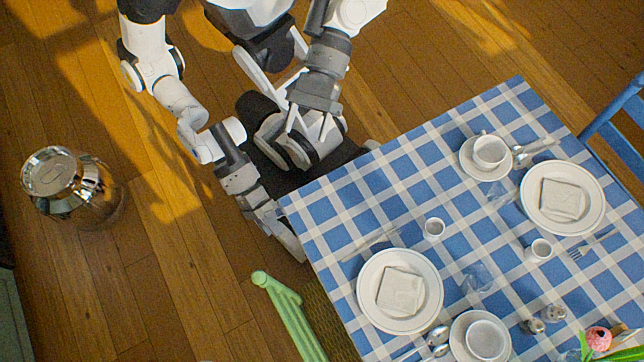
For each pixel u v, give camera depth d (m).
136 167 2.132
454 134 1.249
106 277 1.935
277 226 1.041
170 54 1.058
